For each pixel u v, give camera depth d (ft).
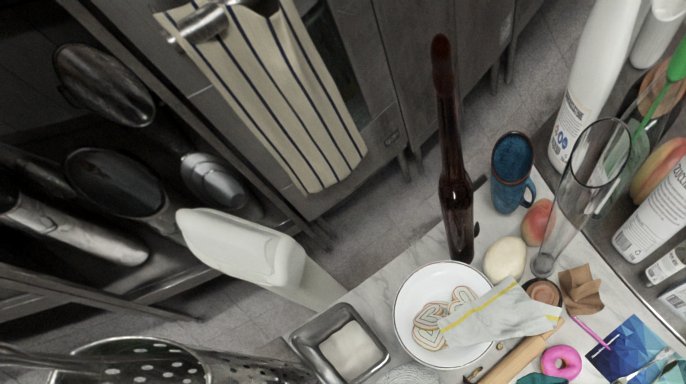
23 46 3.920
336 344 1.602
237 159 3.391
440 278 1.622
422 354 1.552
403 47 3.611
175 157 4.179
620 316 1.699
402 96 3.863
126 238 3.939
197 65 2.858
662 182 1.364
